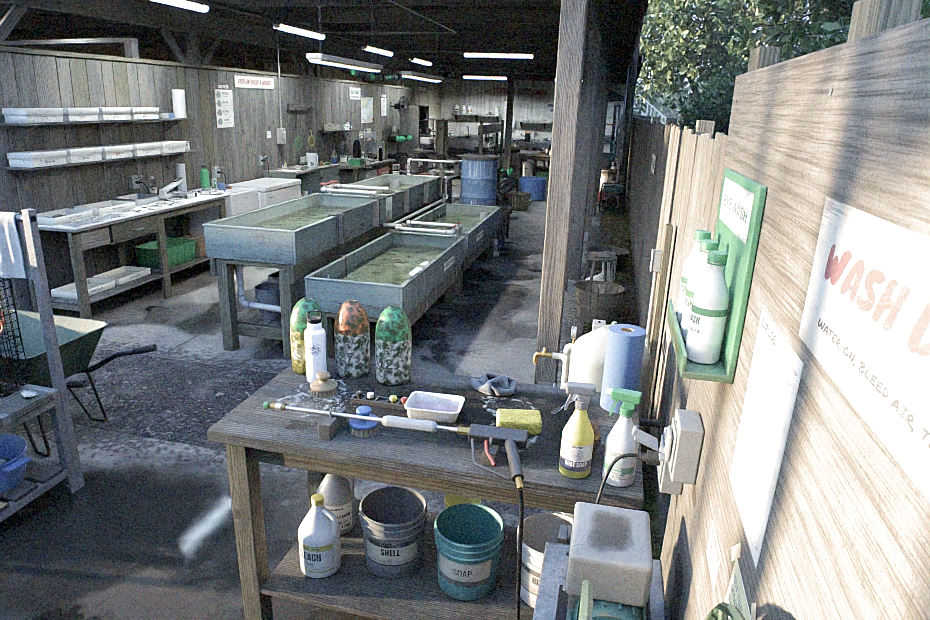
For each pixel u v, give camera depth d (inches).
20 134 186.75
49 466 113.69
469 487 71.87
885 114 21.03
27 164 184.04
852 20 26.97
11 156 184.13
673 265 132.33
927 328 16.97
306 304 89.40
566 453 67.89
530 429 76.73
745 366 37.69
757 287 36.76
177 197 248.38
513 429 71.39
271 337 186.51
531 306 240.08
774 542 28.33
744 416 36.41
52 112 187.91
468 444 74.66
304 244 176.41
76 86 207.95
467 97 751.08
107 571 97.54
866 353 20.81
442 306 236.14
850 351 22.18
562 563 62.85
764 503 30.45
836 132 25.76
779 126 35.10
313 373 88.32
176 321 209.97
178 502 115.74
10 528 105.81
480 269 291.51
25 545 101.98
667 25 798.10
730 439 39.50
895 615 16.84
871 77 22.48
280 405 76.60
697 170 108.64
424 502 88.00
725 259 40.40
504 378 88.70
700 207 101.06
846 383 22.23
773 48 45.53
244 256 175.78
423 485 73.19
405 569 86.09
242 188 281.66
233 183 305.73
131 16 229.24
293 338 90.31
